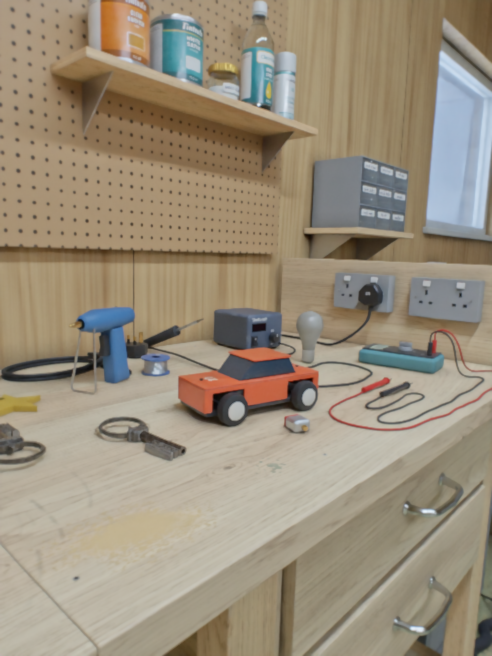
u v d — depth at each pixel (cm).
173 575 33.6
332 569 54.9
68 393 74.6
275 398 68.0
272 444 57.2
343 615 61.2
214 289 124.5
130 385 80.0
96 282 99.9
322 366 97.9
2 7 78.6
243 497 44.6
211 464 51.3
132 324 107.6
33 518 40.1
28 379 79.9
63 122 88.1
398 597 70.5
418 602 77.0
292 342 123.4
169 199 107.4
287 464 51.9
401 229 161.1
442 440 64.3
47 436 57.5
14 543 36.7
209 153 114.2
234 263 128.6
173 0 101.9
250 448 55.8
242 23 116.7
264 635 48.3
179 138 107.4
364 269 121.2
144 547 36.5
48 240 88.8
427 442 60.4
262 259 136.6
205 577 33.5
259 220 129.8
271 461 52.5
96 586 32.3
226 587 35.1
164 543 37.3
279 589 50.2
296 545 41.3
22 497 43.4
